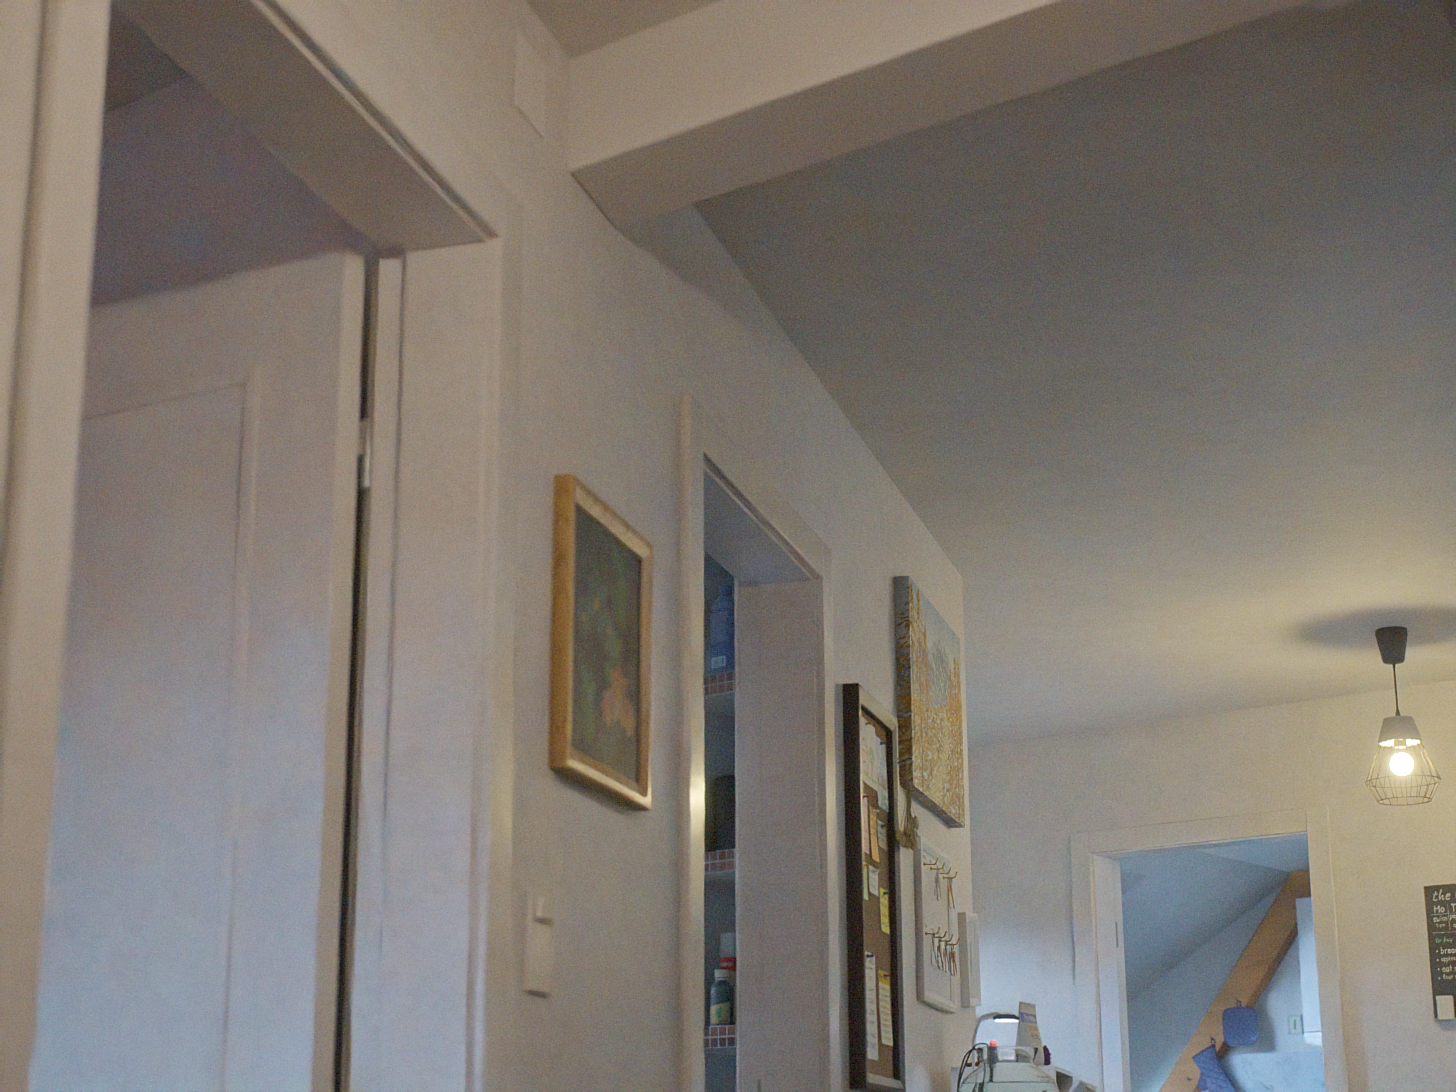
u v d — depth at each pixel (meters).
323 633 2.902
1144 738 8.297
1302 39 3.433
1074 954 8.294
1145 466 5.415
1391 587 6.490
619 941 3.321
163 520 3.083
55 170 1.972
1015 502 5.689
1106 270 4.277
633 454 3.556
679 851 3.635
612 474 3.448
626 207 3.471
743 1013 4.478
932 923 5.544
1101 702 7.965
